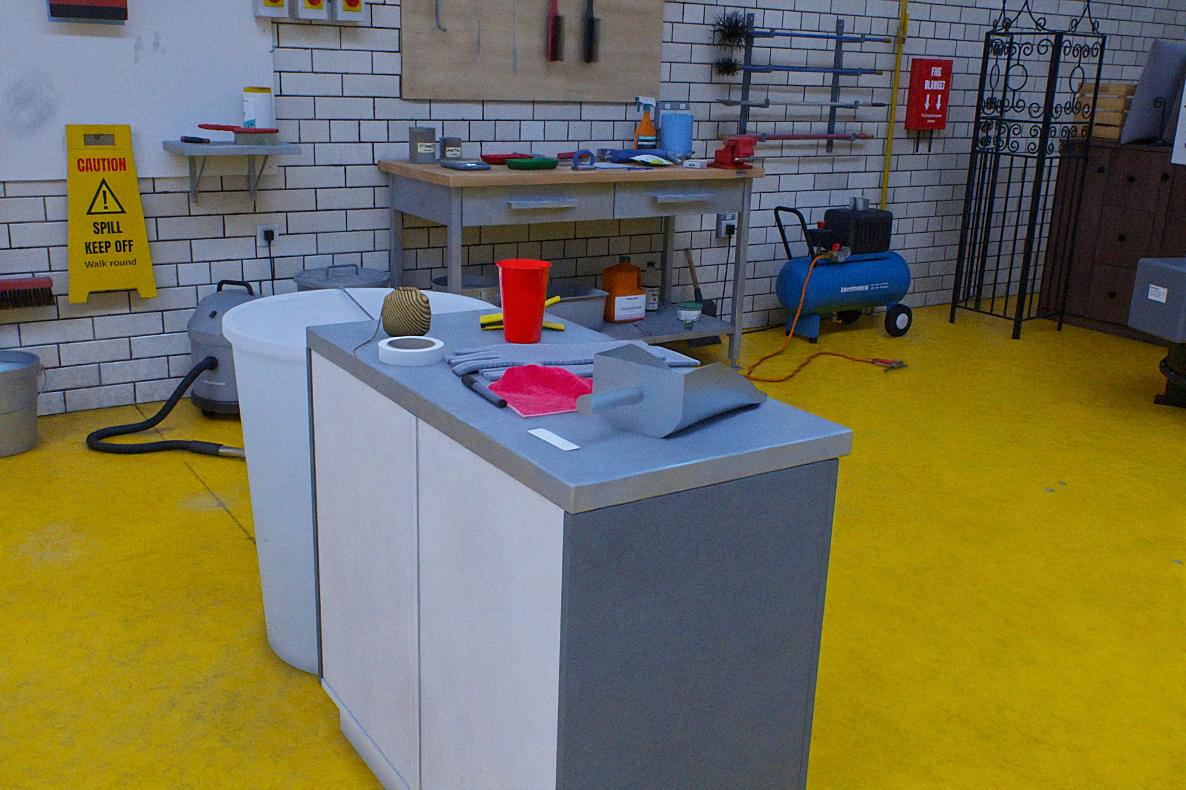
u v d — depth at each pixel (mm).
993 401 4782
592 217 4502
